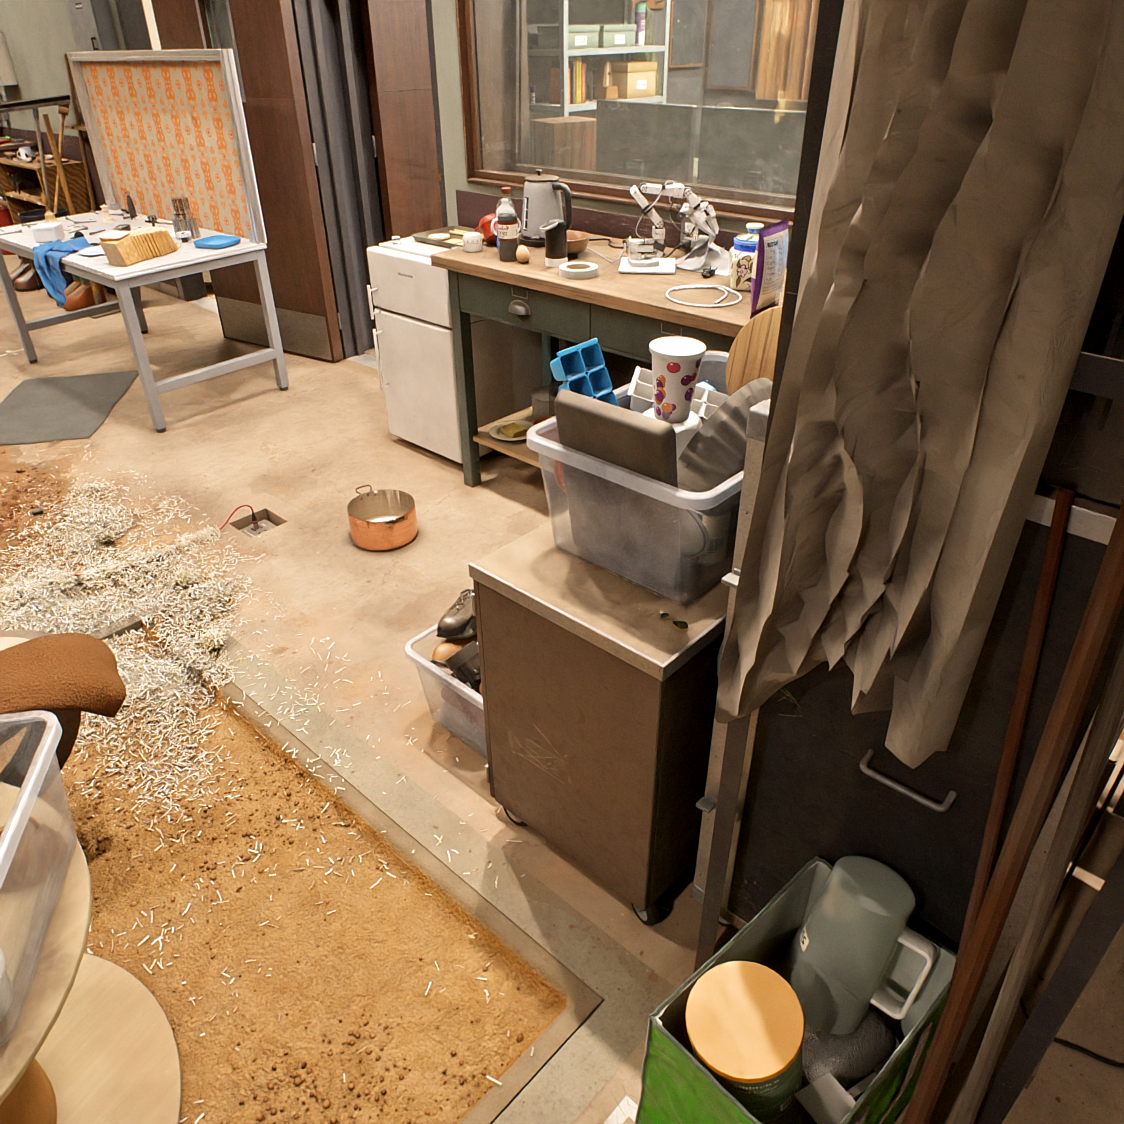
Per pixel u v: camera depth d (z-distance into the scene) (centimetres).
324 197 425.0
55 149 504.3
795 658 100.3
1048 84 63.9
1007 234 70.8
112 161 462.6
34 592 266.7
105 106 442.6
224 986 168.3
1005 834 111.8
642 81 537.7
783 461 95.2
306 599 275.2
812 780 132.3
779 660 105.6
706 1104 111.2
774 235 215.9
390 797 204.3
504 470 351.3
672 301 238.6
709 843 156.9
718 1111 109.0
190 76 379.2
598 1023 157.1
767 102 604.1
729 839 139.8
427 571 288.0
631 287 251.6
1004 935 118.4
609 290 249.2
